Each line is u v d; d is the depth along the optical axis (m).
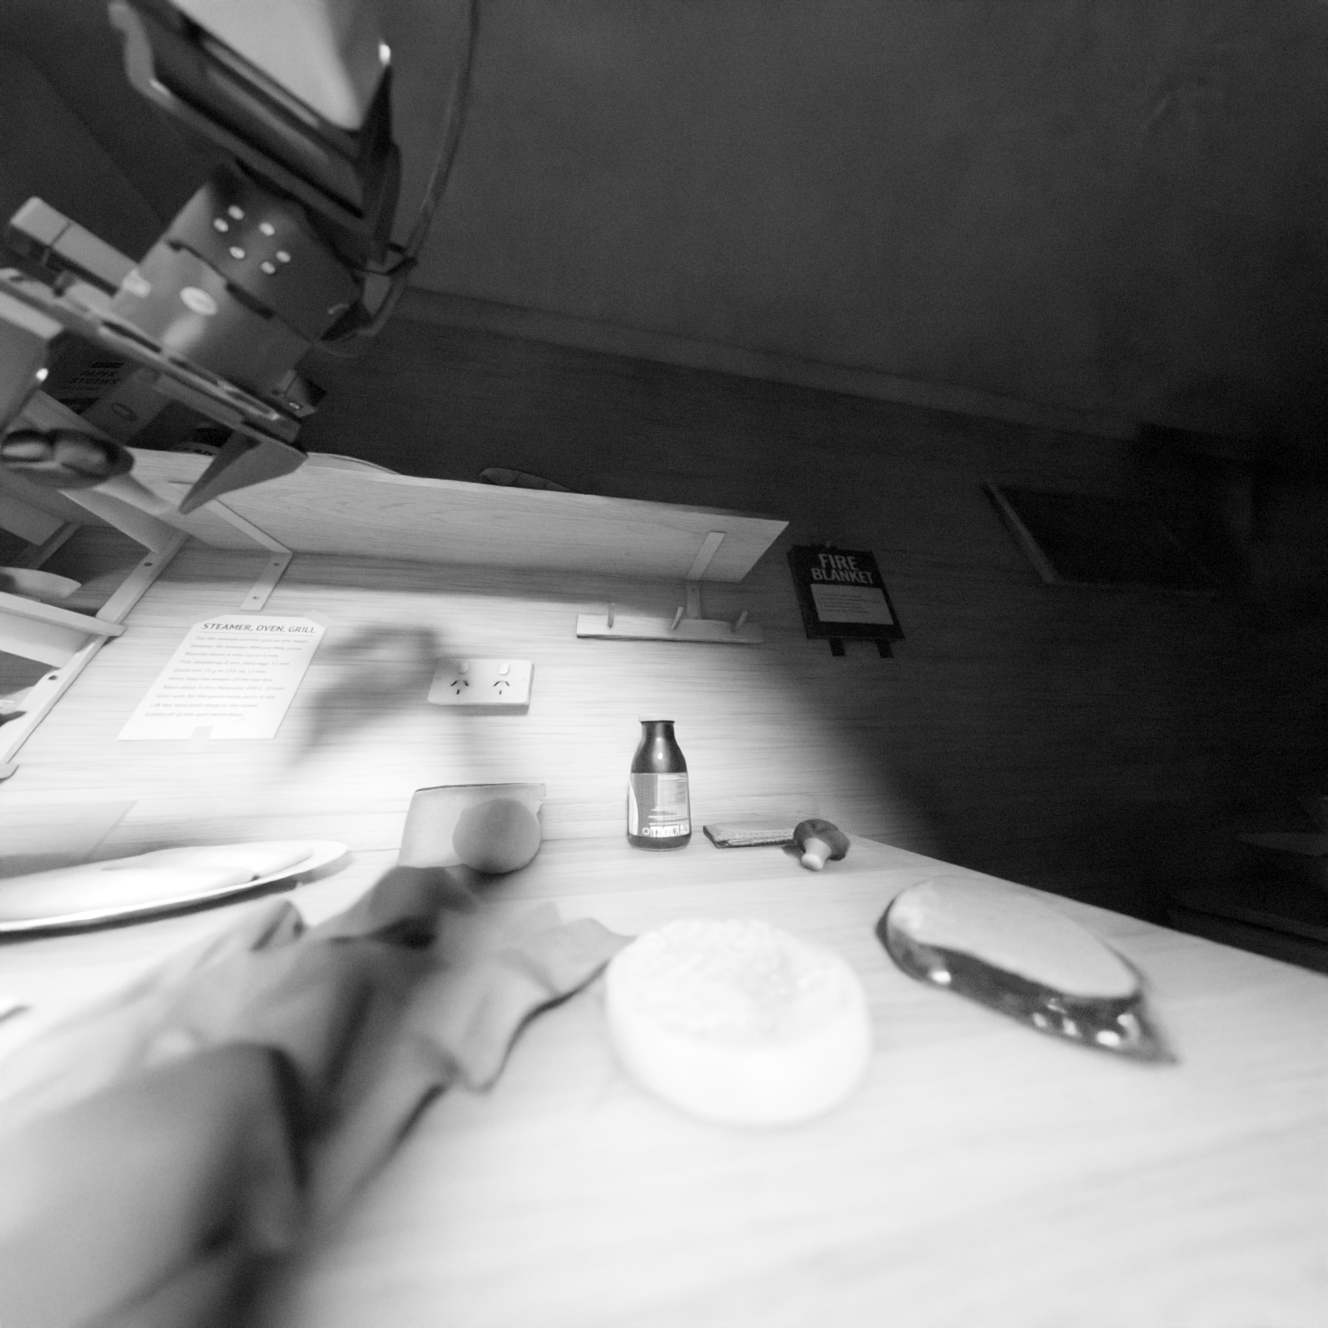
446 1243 0.068
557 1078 0.103
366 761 0.421
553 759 0.457
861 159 0.682
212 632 0.458
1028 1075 0.101
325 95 0.145
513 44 0.566
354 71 0.144
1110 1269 0.063
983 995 0.127
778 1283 0.062
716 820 0.437
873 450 0.950
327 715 0.438
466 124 0.637
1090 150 0.677
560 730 0.475
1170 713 0.675
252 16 0.128
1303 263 0.842
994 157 0.683
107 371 0.444
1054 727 0.614
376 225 0.188
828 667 0.595
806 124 0.643
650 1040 0.101
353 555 0.541
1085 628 0.750
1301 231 0.789
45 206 0.186
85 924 0.208
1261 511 1.177
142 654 0.436
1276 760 0.663
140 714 0.404
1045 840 0.514
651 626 0.557
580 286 0.859
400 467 0.647
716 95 0.613
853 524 0.787
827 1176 0.078
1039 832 0.519
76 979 0.155
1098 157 0.685
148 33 0.137
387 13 0.541
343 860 0.334
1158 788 0.590
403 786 0.416
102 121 0.627
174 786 0.381
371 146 0.173
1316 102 0.631
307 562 0.529
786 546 0.717
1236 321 0.955
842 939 0.176
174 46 0.139
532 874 0.284
